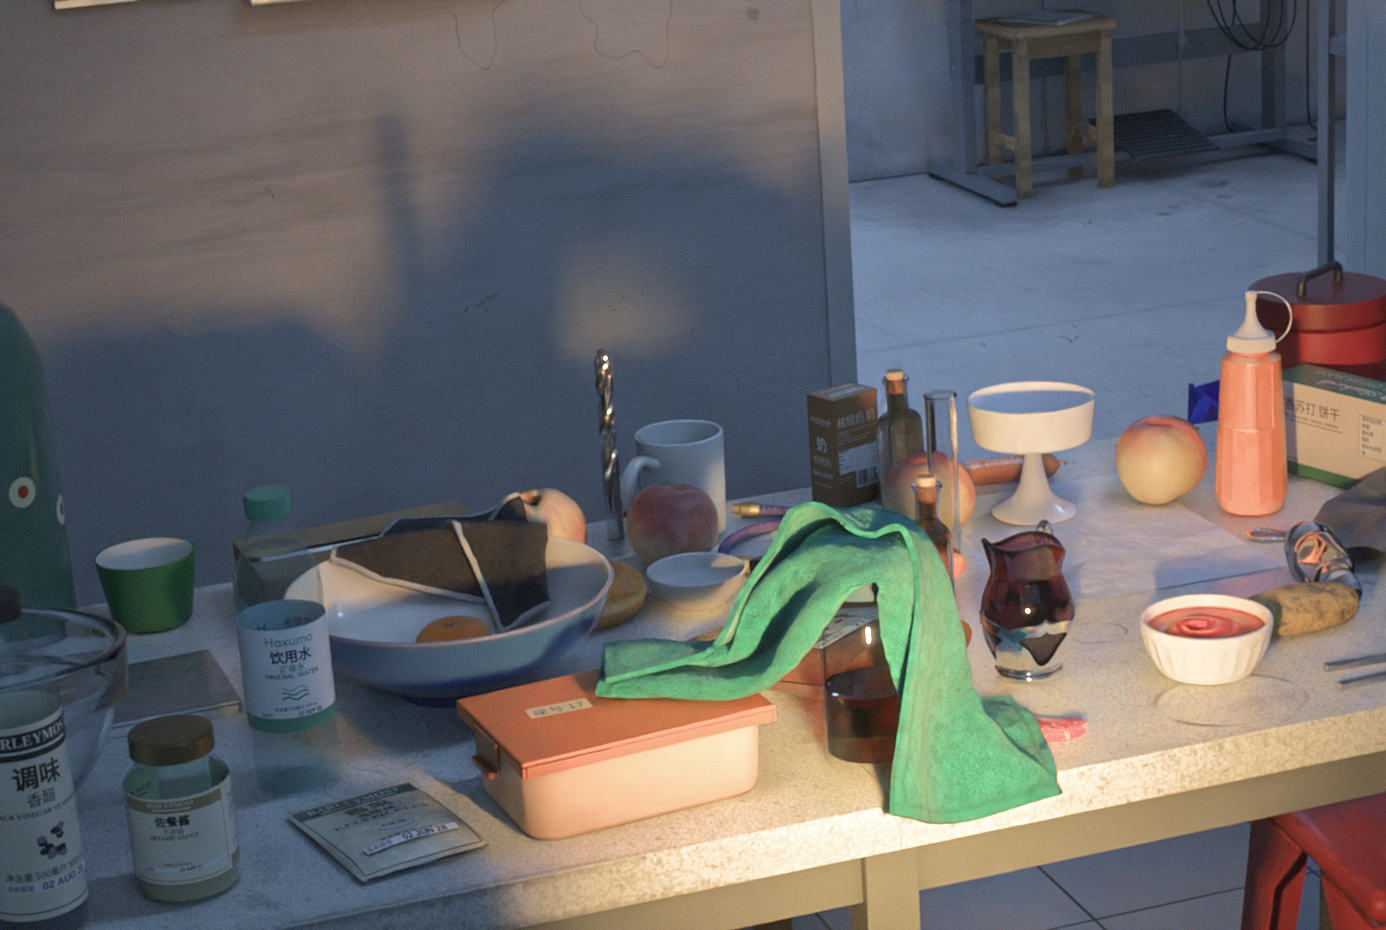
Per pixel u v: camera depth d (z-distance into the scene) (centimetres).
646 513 234.8
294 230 397.7
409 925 180.3
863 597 189.9
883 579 185.6
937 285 640.3
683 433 249.3
